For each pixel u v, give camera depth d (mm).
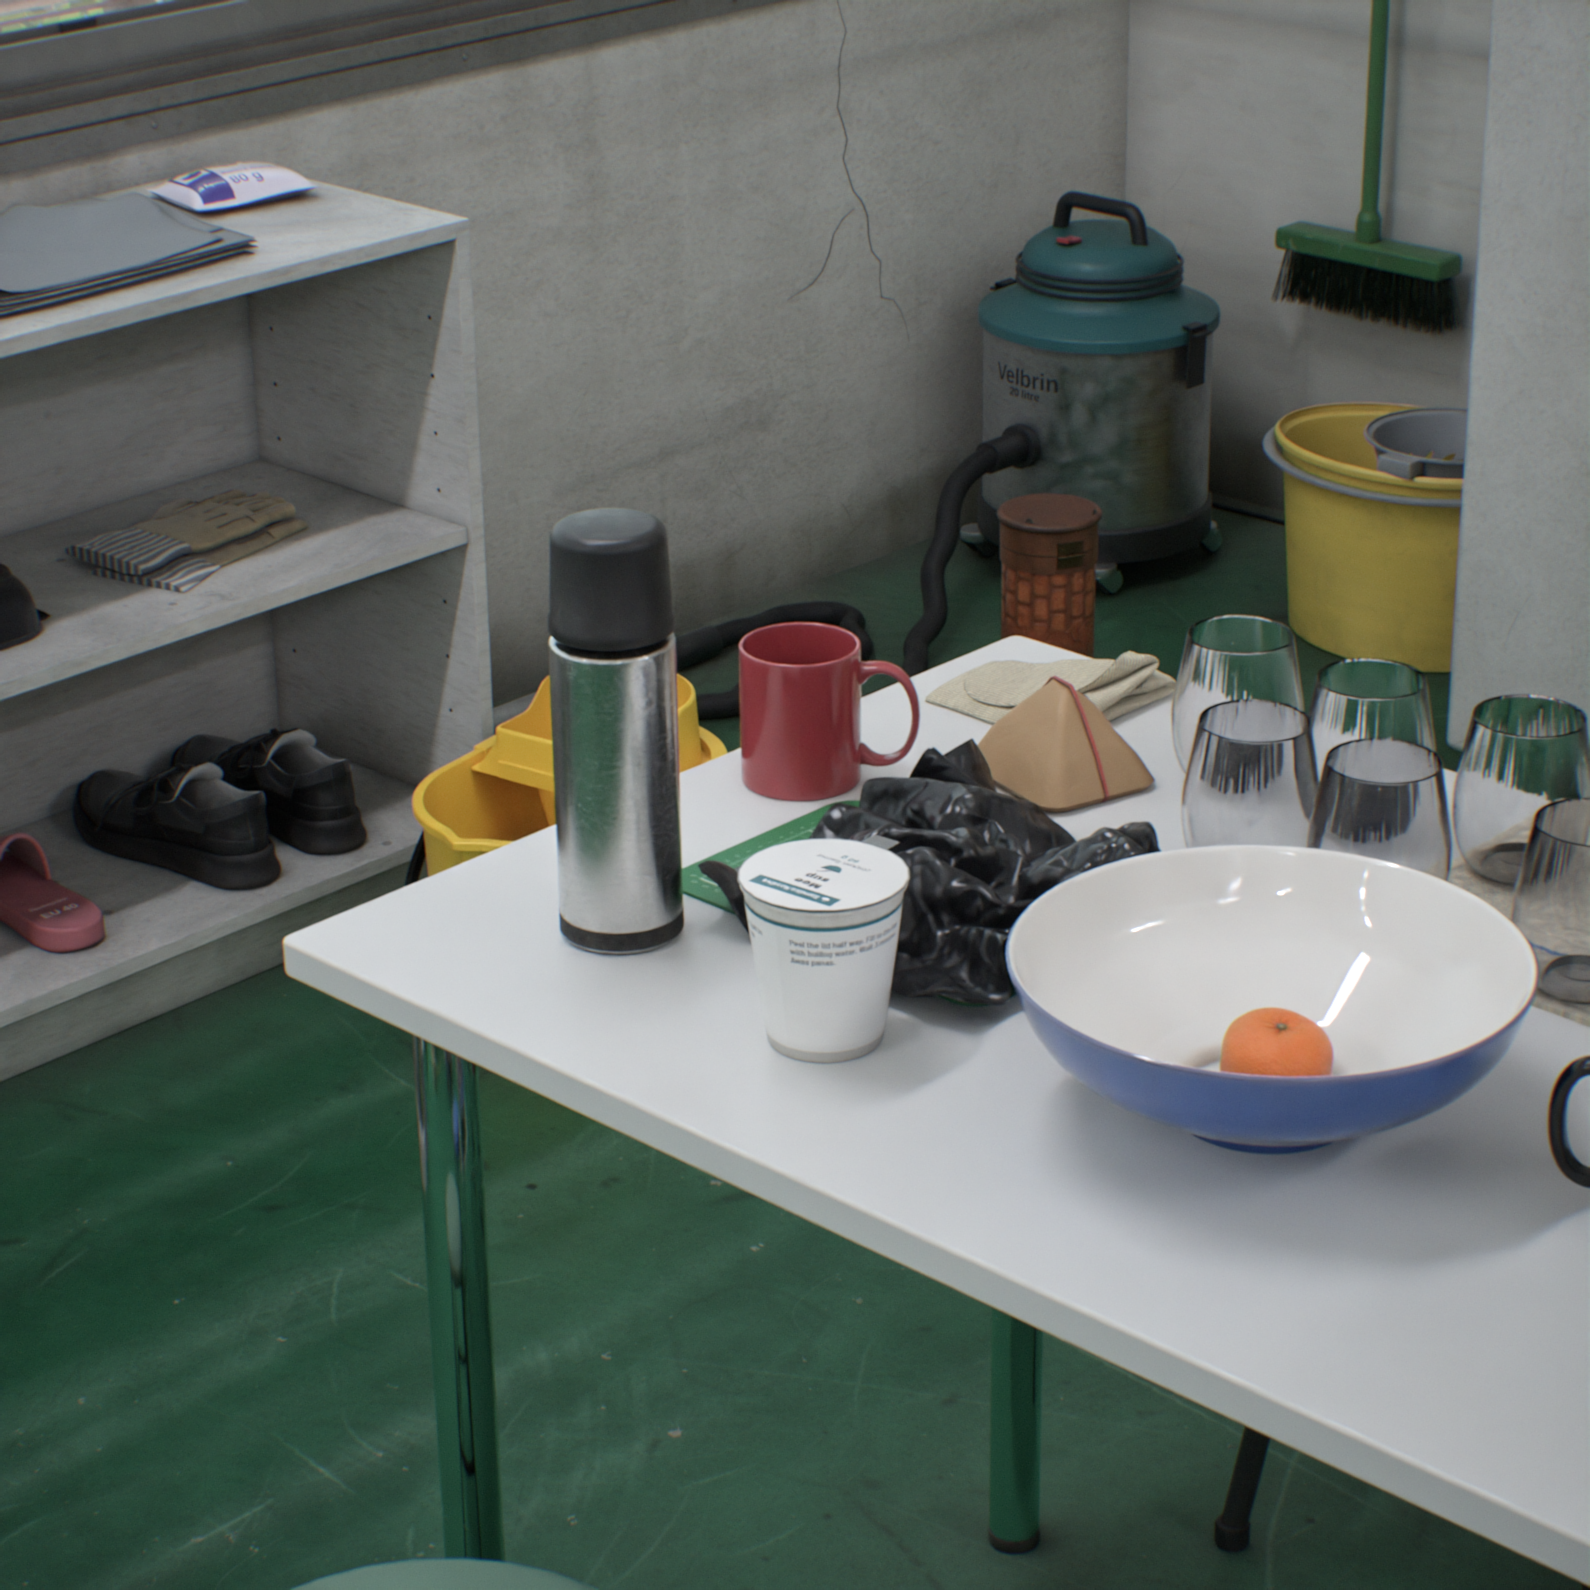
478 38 4210
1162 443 4797
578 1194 3401
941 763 2340
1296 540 4655
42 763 3984
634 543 2091
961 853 2205
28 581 3729
